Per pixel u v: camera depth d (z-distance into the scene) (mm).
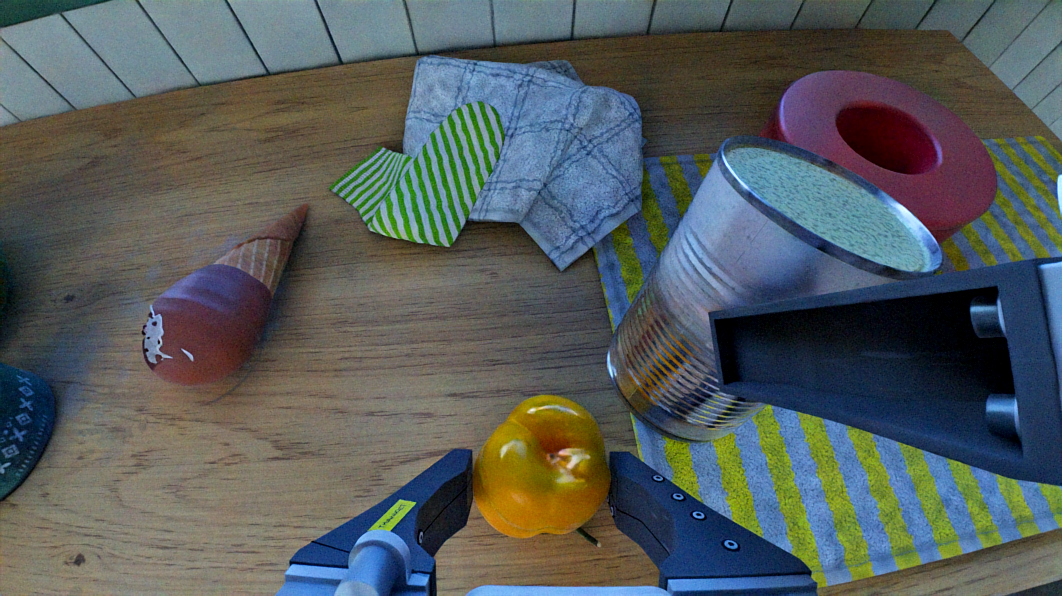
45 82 431
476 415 230
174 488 217
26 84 428
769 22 457
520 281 272
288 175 333
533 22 444
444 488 150
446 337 255
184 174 343
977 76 364
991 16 446
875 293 59
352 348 254
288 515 209
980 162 228
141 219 320
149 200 330
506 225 295
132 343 263
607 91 289
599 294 264
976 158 230
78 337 268
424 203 288
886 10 443
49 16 371
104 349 262
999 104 342
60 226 323
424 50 463
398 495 140
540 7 430
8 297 289
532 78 307
